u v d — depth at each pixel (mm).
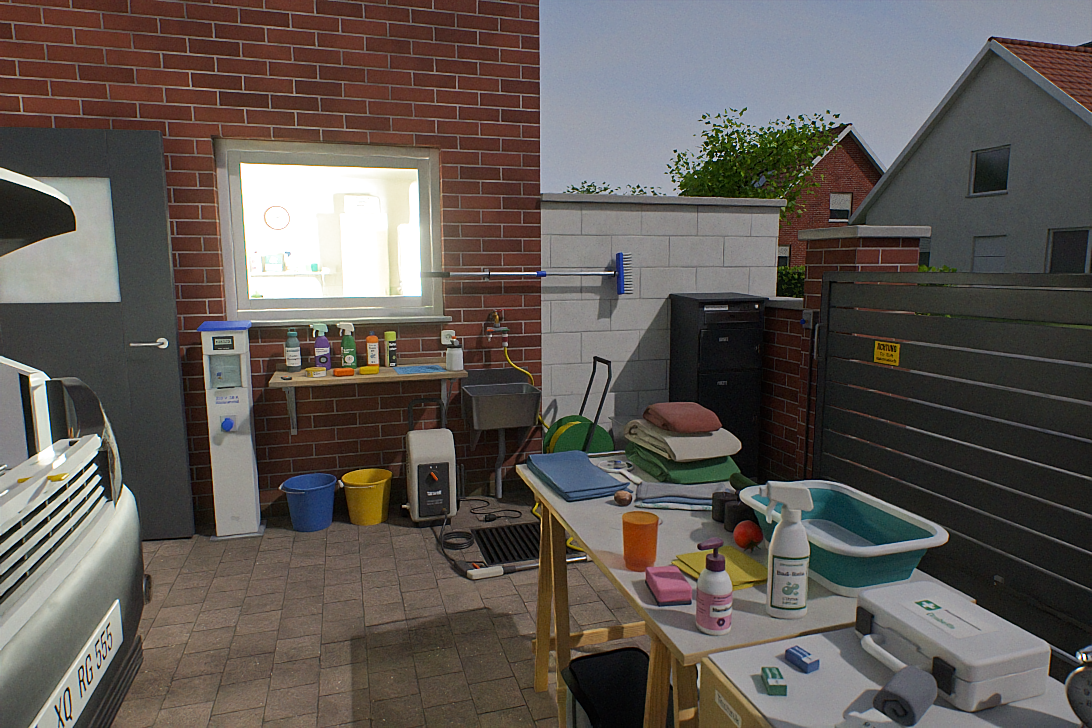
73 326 3315
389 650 2504
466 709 2169
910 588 1127
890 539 1409
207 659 2454
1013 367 2570
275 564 3236
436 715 2141
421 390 3996
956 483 2835
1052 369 2429
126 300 3336
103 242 3299
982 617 1034
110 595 1632
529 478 2028
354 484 3649
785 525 1197
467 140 3881
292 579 3080
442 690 2267
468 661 2432
